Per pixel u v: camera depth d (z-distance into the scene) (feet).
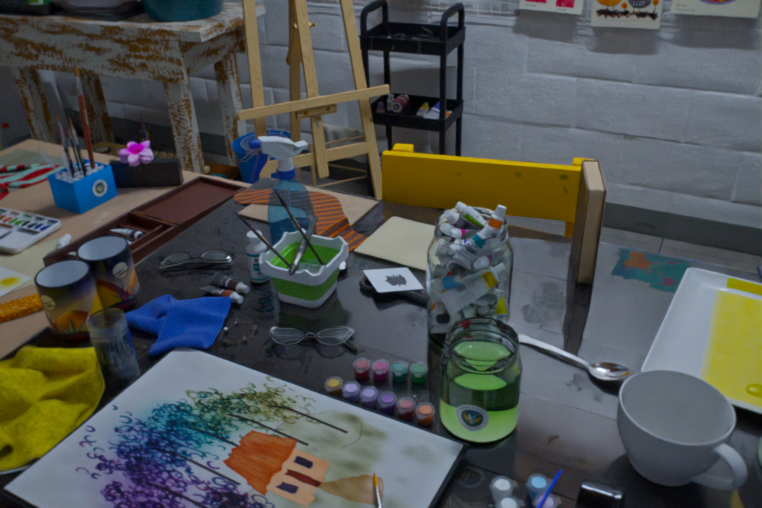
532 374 3.307
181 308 3.707
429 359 3.426
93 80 11.319
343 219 4.455
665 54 8.112
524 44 8.791
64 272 3.676
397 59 9.688
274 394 3.167
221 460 2.846
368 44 8.657
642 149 8.761
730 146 8.275
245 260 4.276
